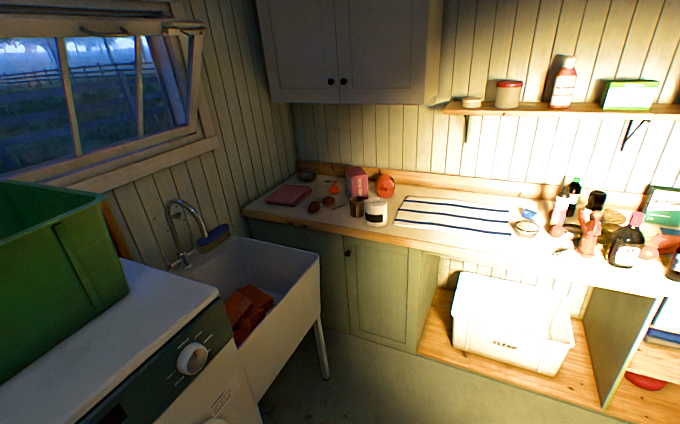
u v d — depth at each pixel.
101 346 0.576
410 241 1.544
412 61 1.503
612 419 1.630
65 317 0.586
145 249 1.443
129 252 1.360
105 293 0.648
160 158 1.423
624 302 1.509
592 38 1.452
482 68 1.678
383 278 1.766
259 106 1.975
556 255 1.360
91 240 0.604
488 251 1.428
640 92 1.333
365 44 1.563
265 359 1.237
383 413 1.723
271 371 1.298
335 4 1.531
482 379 1.859
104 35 0.960
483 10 1.569
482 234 1.541
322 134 2.246
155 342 0.581
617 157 1.609
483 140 1.832
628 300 1.473
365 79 1.638
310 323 1.556
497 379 1.830
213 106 1.665
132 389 0.548
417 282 1.671
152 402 0.588
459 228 1.601
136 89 1.209
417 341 1.911
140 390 0.562
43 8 1.043
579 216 1.332
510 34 1.567
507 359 1.797
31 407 0.482
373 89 1.636
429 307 2.192
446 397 1.779
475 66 1.687
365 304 1.916
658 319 1.261
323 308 2.082
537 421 1.643
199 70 1.403
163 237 1.514
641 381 1.633
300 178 2.248
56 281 0.562
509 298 2.052
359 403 1.778
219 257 1.586
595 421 1.627
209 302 0.684
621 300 1.543
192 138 1.578
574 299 2.026
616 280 1.235
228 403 0.791
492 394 1.779
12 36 0.822
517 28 1.546
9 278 0.501
